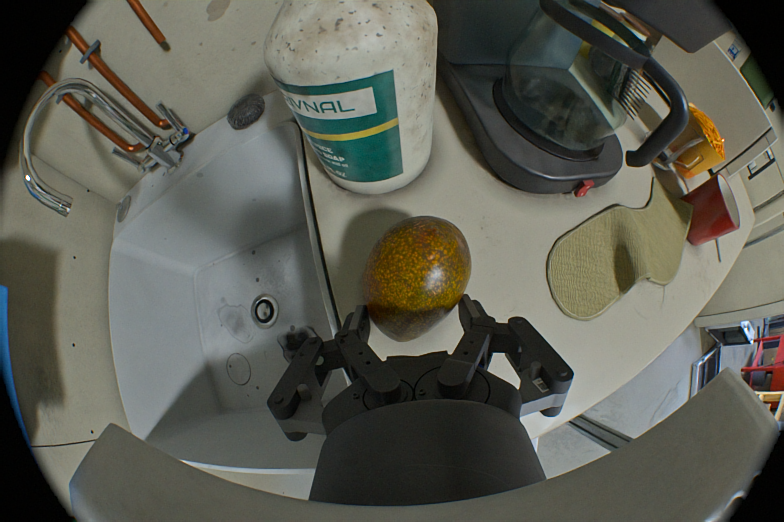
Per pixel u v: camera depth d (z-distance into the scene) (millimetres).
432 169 241
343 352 129
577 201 226
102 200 304
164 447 268
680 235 205
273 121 335
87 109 117
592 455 881
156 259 473
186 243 495
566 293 206
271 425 410
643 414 886
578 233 217
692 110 145
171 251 491
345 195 241
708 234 163
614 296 201
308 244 617
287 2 73
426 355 123
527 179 204
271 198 489
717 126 148
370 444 52
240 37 225
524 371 107
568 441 923
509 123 202
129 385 288
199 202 400
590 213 223
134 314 367
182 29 150
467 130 250
